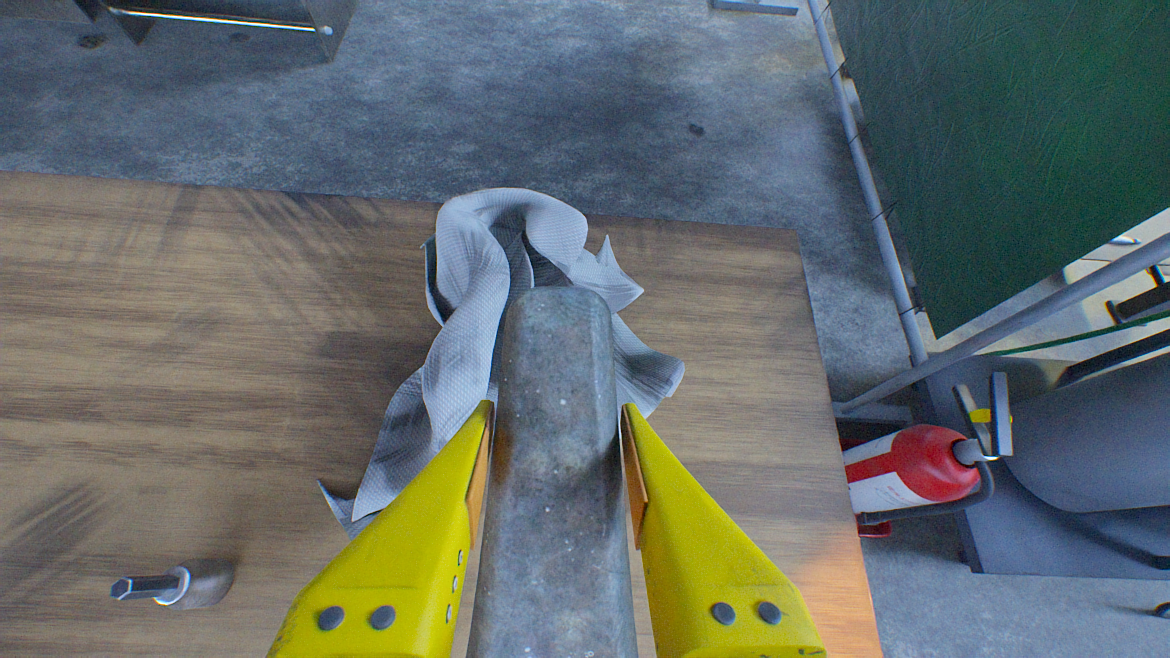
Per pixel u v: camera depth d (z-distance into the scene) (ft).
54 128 4.722
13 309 1.056
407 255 1.195
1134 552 3.144
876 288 4.609
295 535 0.901
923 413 4.064
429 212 1.259
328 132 4.969
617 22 6.183
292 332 1.081
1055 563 3.076
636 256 1.246
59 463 0.926
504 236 1.081
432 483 0.403
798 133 5.503
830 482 1.022
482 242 0.892
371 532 0.352
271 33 5.586
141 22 5.353
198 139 4.798
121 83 5.057
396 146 4.954
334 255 1.179
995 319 4.552
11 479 0.907
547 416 0.472
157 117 4.885
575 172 4.980
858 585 0.936
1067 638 3.379
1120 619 3.460
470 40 5.801
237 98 5.086
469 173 4.866
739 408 1.081
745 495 0.996
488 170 4.903
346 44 5.599
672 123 5.419
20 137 4.642
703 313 1.184
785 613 0.314
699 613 0.311
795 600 0.323
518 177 4.892
